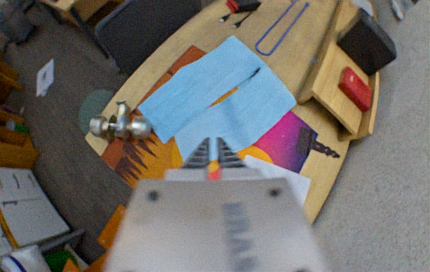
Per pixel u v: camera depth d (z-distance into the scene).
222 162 0.118
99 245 1.056
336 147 0.444
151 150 0.417
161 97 0.439
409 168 0.183
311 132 0.439
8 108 0.940
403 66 0.276
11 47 1.402
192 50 0.473
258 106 0.445
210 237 0.057
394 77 0.320
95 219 1.099
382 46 0.274
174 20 0.512
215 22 0.500
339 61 0.399
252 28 0.503
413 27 0.201
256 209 0.068
